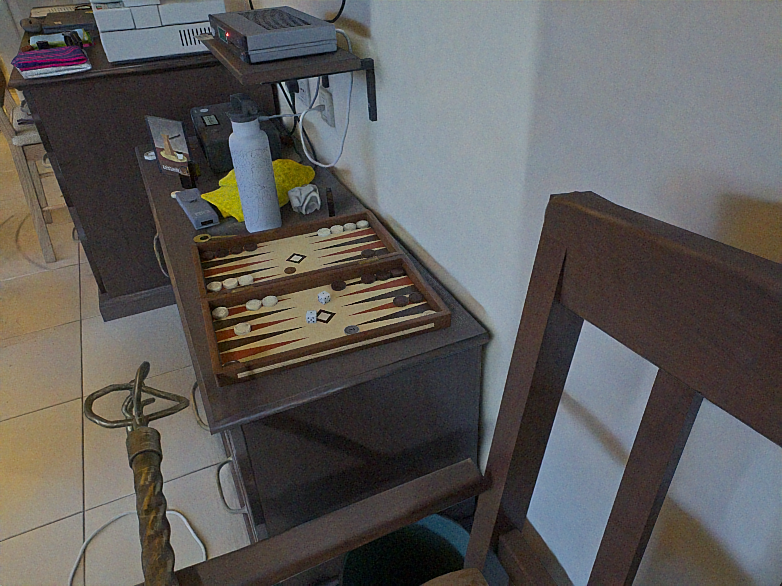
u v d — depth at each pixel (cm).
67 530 130.4
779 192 45.5
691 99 50.3
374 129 118.1
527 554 57.2
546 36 64.7
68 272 222.2
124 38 160.5
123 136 171.4
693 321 34.4
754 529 56.5
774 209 46.2
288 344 90.0
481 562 61.4
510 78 72.5
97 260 185.5
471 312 99.4
